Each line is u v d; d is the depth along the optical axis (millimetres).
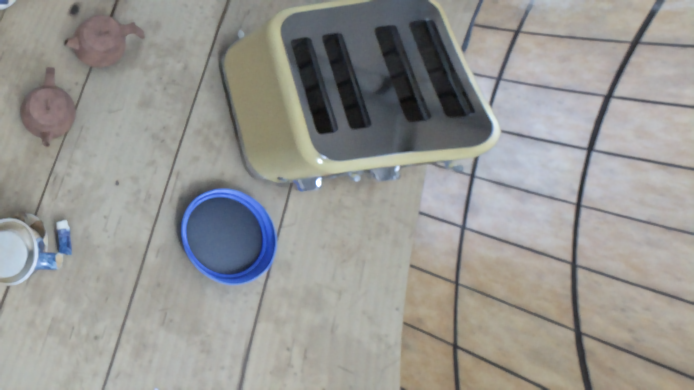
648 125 1828
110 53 944
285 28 793
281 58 786
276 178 889
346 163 744
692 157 1807
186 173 947
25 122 940
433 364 1655
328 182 941
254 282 899
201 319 886
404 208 929
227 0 1032
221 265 903
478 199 1770
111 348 876
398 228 920
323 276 901
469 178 1786
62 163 955
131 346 876
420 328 1675
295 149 769
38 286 902
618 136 1820
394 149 745
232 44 979
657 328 1701
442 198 1769
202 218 922
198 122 971
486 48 1896
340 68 819
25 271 696
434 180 1784
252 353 872
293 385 861
